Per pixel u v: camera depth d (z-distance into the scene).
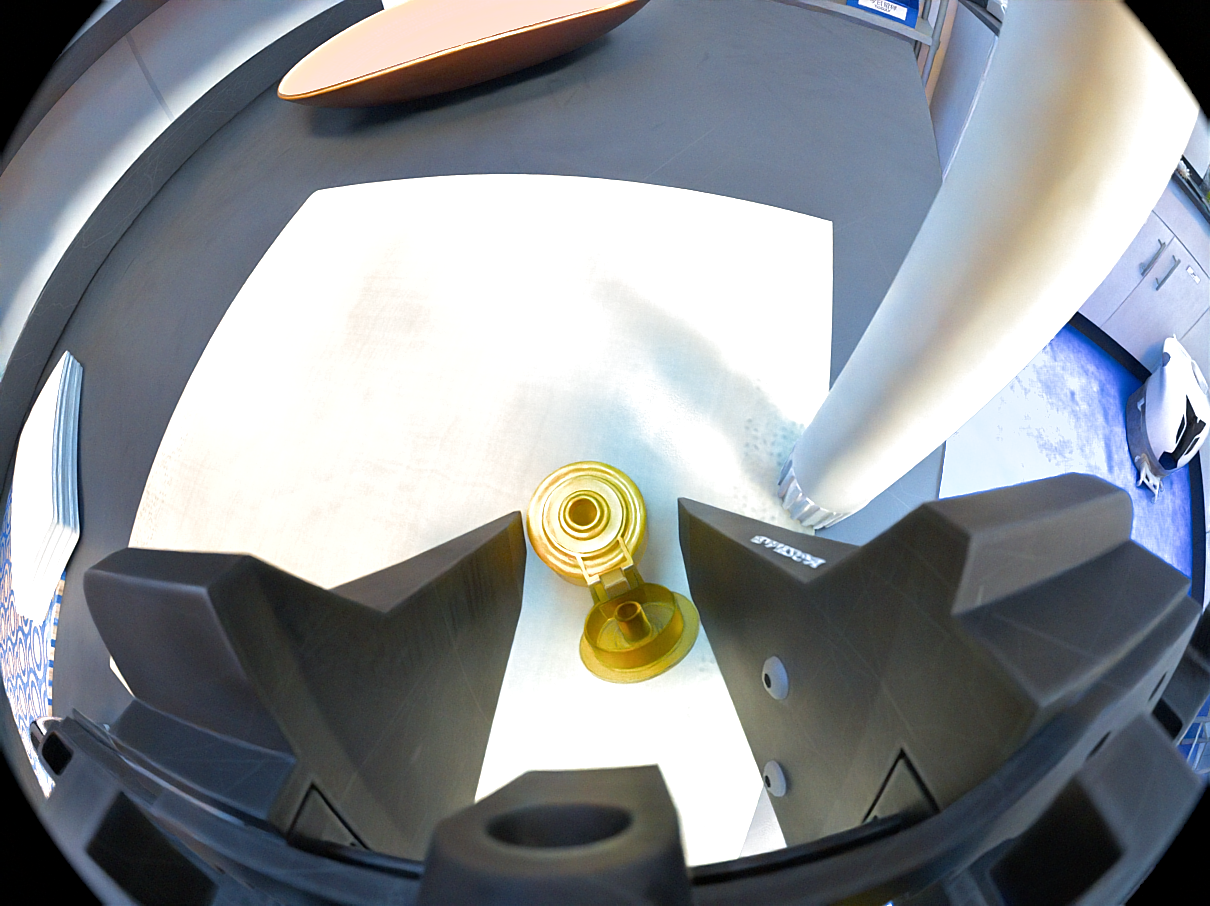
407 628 0.052
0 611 0.108
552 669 0.108
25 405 0.194
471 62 0.174
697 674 0.105
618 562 0.101
